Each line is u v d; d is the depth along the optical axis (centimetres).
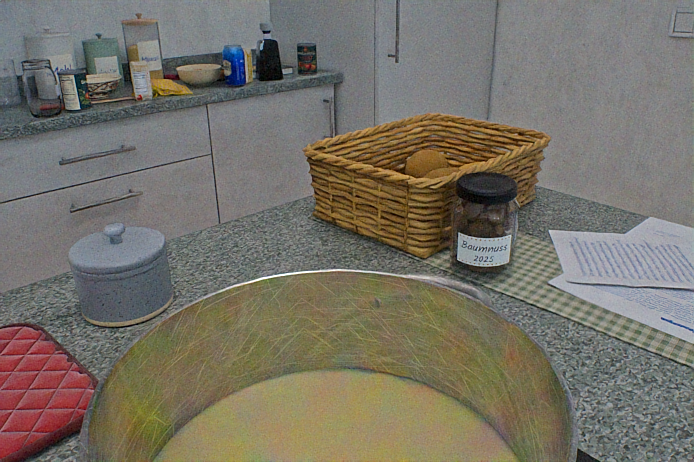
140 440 30.5
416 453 32.4
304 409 35.9
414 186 61.6
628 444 39.4
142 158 159.8
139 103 153.3
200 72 170.1
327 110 200.5
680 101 180.1
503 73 226.1
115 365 27.8
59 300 58.5
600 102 200.0
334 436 33.7
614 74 193.5
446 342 35.7
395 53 181.5
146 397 30.9
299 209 80.9
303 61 190.6
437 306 35.2
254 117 181.0
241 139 180.1
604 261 64.2
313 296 37.2
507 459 31.9
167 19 192.4
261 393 37.3
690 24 170.6
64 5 169.7
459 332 34.7
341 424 34.6
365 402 36.4
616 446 39.3
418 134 91.1
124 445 28.7
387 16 179.3
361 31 184.3
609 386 45.1
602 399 43.8
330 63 200.1
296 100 190.1
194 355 34.1
